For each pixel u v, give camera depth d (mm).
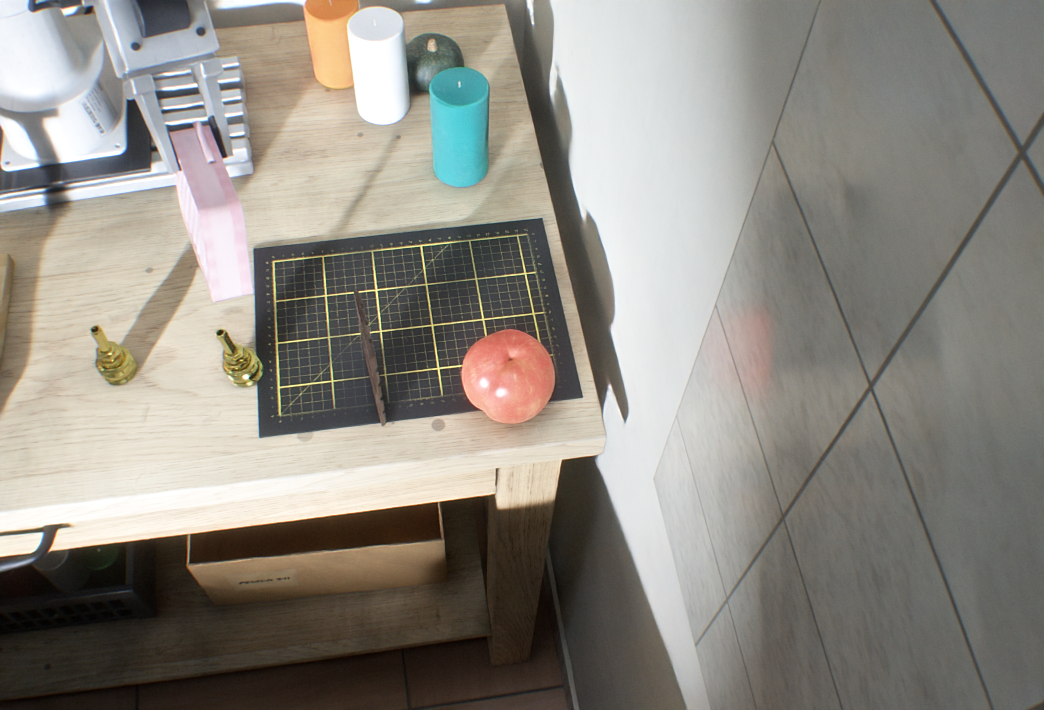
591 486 1224
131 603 1438
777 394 551
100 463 890
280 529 1596
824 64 441
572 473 1363
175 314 978
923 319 385
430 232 1040
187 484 883
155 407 922
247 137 1102
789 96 484
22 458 889
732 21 563
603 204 963
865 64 404
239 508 1000
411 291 1000
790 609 569
